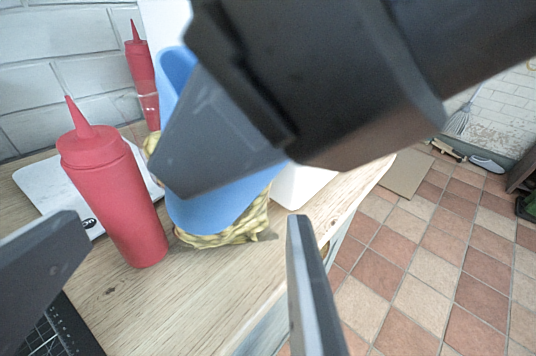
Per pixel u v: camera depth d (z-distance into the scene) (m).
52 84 0.428
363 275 1.288
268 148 0.061
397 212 1.658
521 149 2.014
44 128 0.449
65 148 0.187
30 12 0.368
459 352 1.053
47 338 0.234
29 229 0.078
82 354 0.227
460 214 1.692
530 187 1.823
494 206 1.783
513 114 1.944
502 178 2.062
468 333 1.113
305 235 0.080
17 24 0.363
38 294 0.076
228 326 0.256
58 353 0.226
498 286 1.303
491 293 1.269
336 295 1.197
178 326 0.253
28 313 0.073
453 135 2.282
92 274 0.286
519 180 1.825
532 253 1.487
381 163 0.505
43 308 0.077
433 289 1.262
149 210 0.259
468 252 1.453
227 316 0.263
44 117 0.442
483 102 2.028
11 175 0.398
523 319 1.180
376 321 1.120
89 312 0.256
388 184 1.852
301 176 0.322
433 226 1.588
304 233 0.081
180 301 0.271
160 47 0.373
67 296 0.267
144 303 0.267
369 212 1.638
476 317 1.173
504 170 2.082
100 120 0.513
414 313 1.160
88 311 0.257
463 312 1.183
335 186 0.439
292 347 0.067
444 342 1.080
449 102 2.179
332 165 0.051
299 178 0.323
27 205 0.355
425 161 2.135
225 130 0.062
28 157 0.435
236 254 0.321
